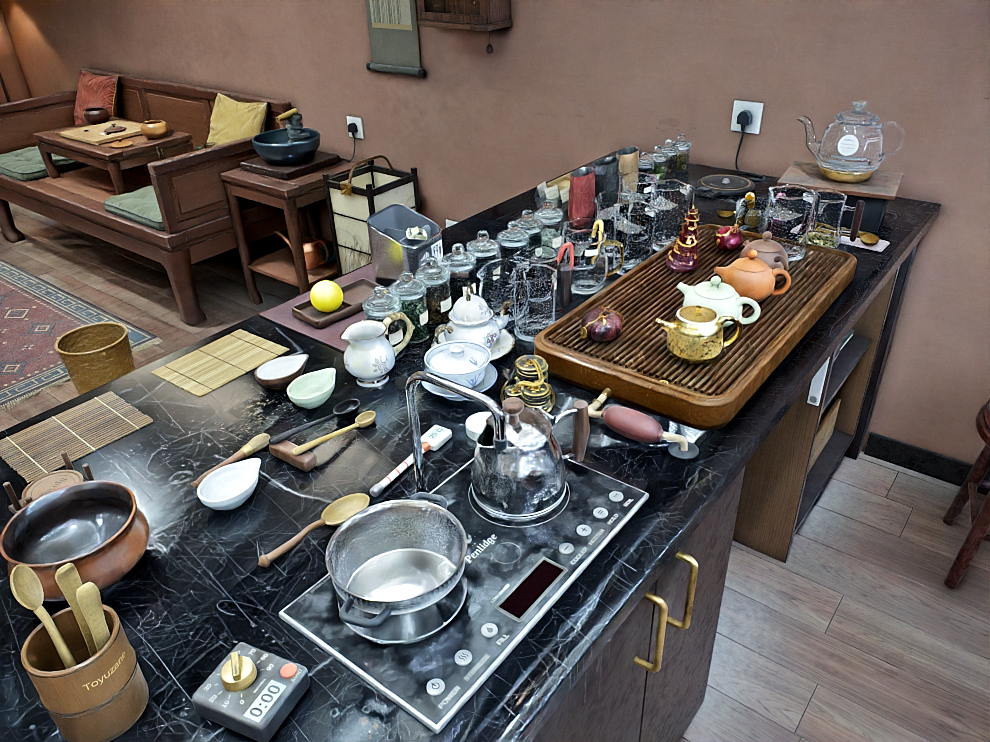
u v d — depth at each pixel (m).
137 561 0.925
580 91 2.527
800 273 1.544
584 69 2.483
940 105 1.917
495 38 2.641
